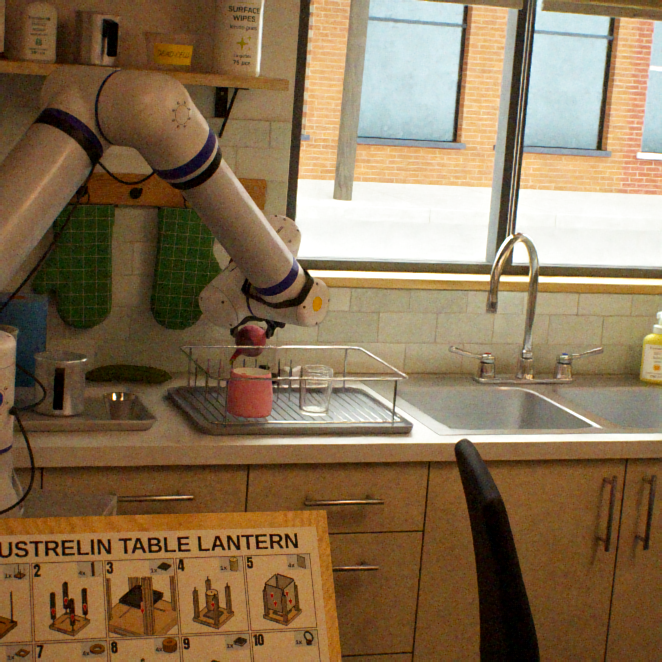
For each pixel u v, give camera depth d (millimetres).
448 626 3278
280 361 3700
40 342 3292
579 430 3350
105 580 1738
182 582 1764
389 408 3324
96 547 1748
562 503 3306
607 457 3294
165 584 1757
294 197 3727
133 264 3545
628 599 3404
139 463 2977
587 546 3346
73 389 3135
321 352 3728
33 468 2372
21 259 2656
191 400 3351
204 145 2754
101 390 3316
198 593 1765
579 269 3999
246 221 2909
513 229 3920
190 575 1769
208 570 1778
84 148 2720
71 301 3462
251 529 1811
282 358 3701
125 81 2700
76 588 1725
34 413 3151
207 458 3018
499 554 2512
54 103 2744
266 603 1785
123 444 2973
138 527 1772
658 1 3898
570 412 3524
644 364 3898
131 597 1740
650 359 3888
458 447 2843
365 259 3838
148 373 3486
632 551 3383
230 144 3561
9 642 1683
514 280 3848
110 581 1739
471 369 3859
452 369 3843
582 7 3828
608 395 3821
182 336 3614
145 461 2980
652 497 3321
